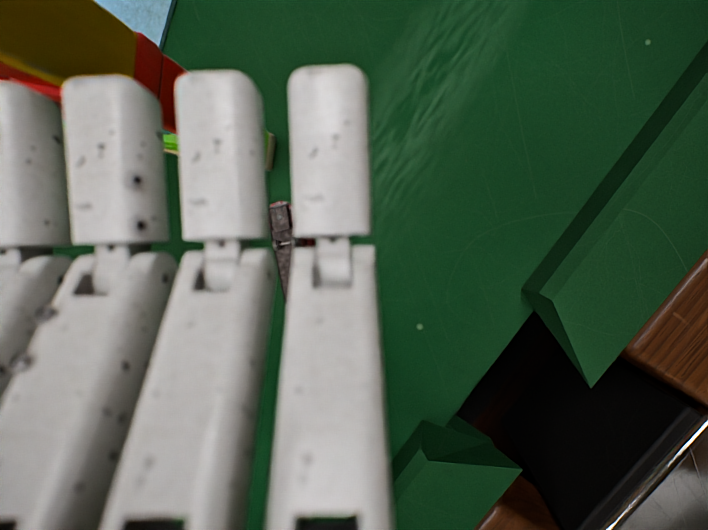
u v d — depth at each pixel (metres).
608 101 0.191
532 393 0.280
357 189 0.059
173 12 0.209
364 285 0.057
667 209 0.158
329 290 0.056
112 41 0.088
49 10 0.072
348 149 0.059
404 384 0.221
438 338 0.216
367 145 0.061
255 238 0.065
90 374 0.050
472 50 0.195
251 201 0.061
